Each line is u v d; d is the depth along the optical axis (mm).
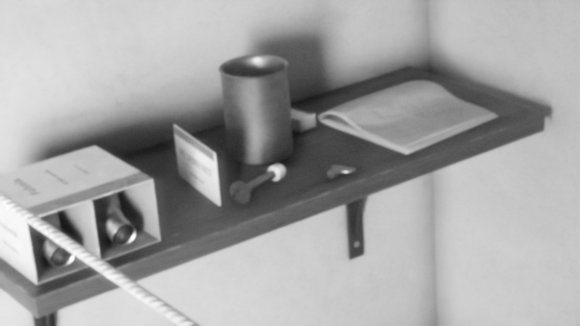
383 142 1527
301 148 1533
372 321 1877
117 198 1346
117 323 1610
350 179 1449
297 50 1649
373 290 1860
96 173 1324
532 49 1631
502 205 1765
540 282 1751
